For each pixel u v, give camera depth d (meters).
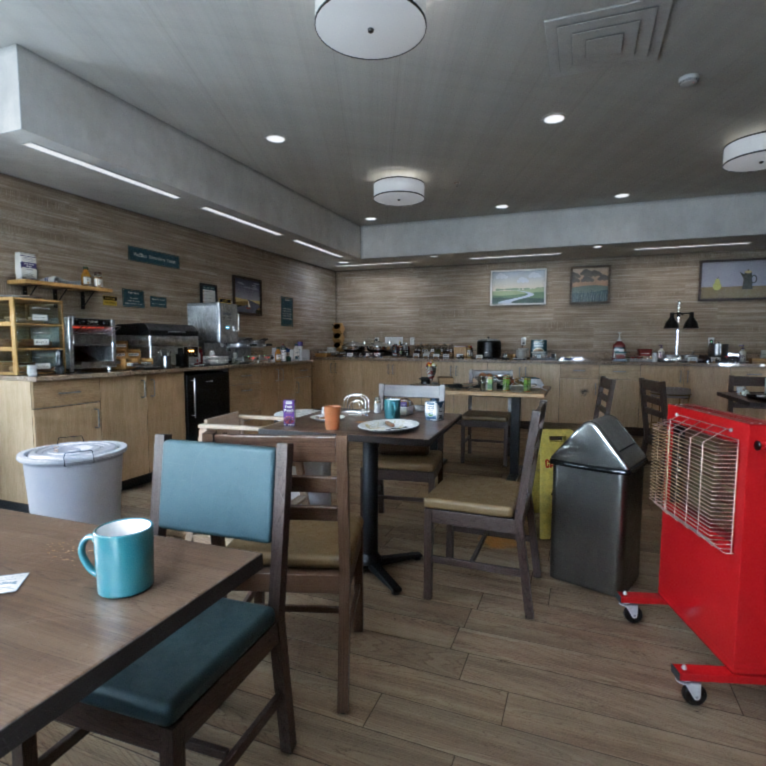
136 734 0.961
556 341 7.160
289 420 2.251
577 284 6.991
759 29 2.601
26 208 3.691
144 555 0.750
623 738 1.437
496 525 2.072
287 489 1.310
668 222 5.682
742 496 1.502
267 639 1.246
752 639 1.527
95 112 3.201
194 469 1.376
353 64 2.944
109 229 4.340
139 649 0.643
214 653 1.077
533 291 7.208
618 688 1.646
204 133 3.926
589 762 1.354
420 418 2.504
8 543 0.935
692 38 2.680
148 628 0.661
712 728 1.476
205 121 3.713
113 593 0.731
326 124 3.755
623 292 6.801
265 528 1.300
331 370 7.520
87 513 2.554
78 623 0.671
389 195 4.853
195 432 4.370
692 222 5.599
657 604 2.177
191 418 4.319
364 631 1.964
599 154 4.328
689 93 3.268
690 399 5.861
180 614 0.710
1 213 3.535
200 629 1.166
